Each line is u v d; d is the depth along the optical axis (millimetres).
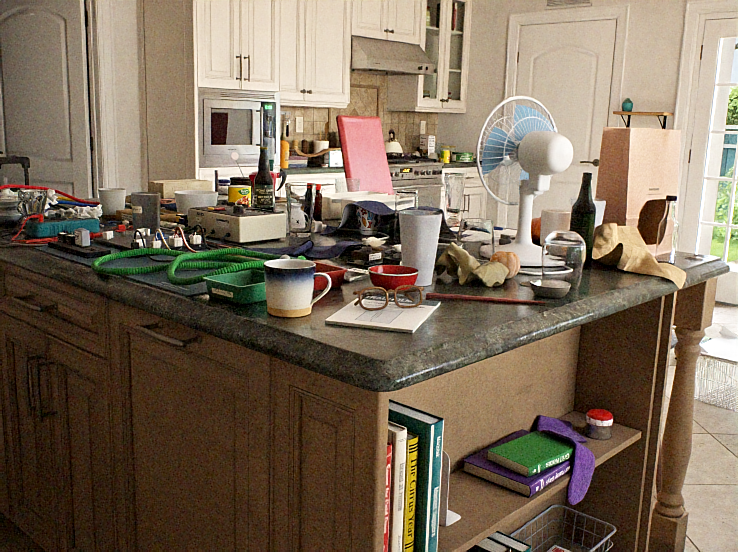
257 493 1324
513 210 6681
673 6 5538
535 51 6343
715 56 5388
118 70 4768
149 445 1560
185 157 4619
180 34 4496
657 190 1989
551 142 1750
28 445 2004
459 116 6953
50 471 1934
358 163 4307
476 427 1704
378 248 1790
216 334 1289
